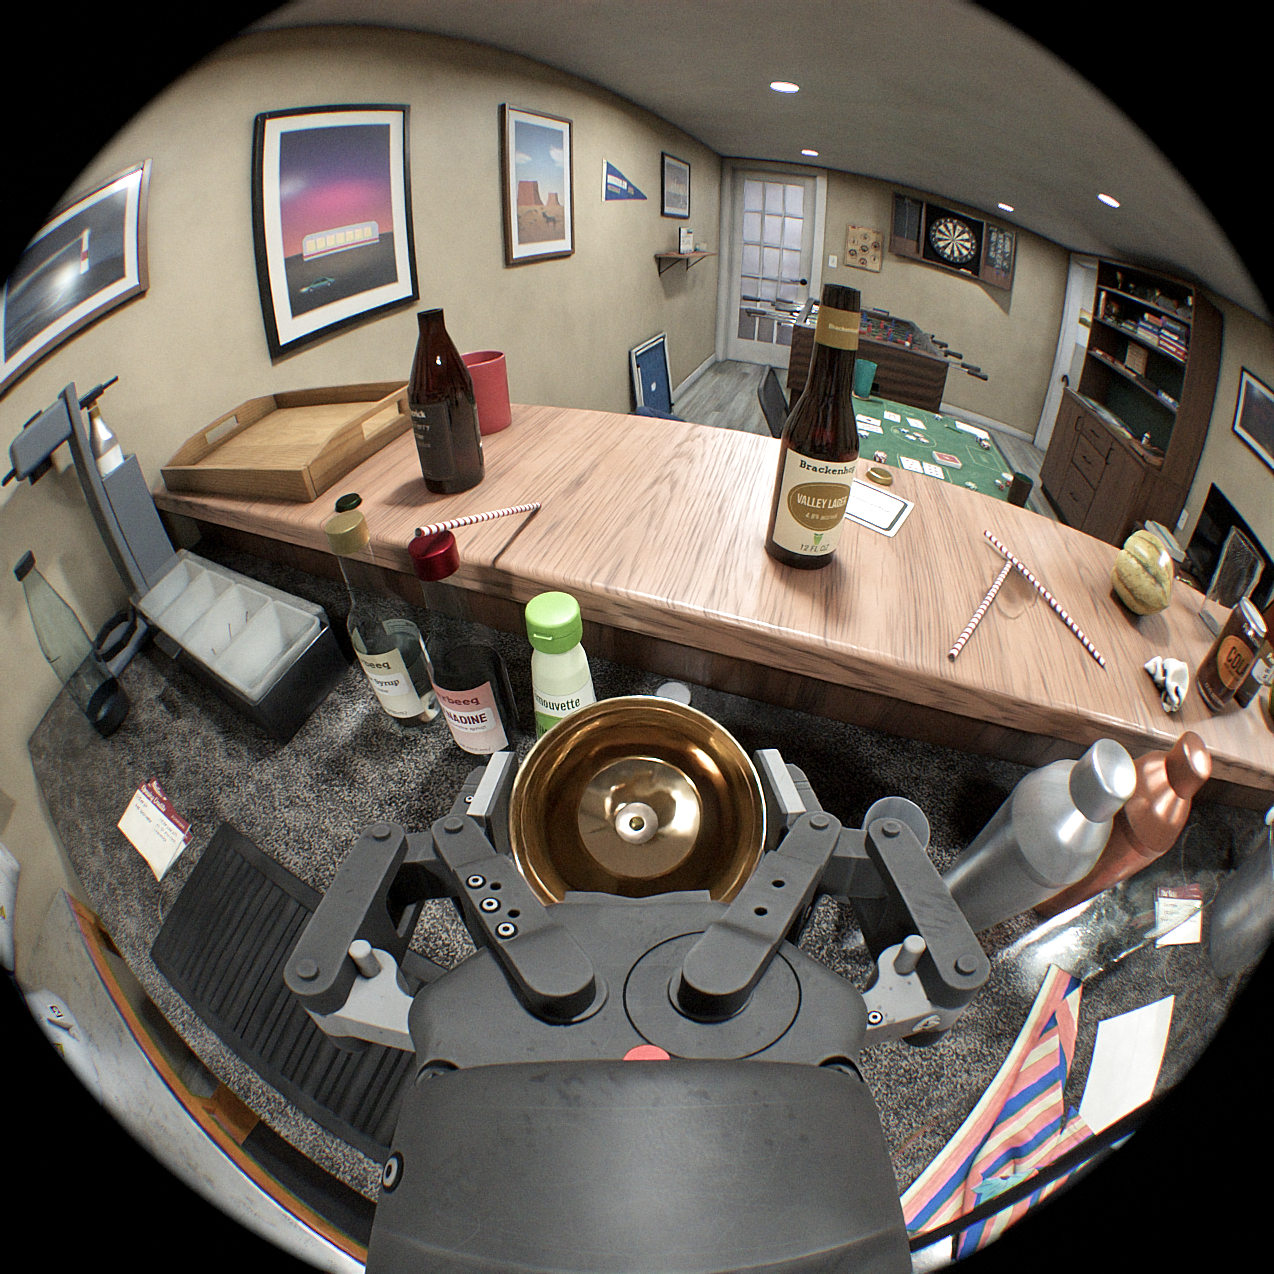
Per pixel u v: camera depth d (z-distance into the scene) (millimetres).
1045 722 323
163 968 249
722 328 4413
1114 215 903
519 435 629
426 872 117
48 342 262
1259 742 222
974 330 3443
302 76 387
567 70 1124
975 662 346
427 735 491
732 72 1102
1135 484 1682
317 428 699
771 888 95
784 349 4425
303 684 481
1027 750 433
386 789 443
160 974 247
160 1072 178
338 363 1011
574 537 457
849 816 424
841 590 406
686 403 3686
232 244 577
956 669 341
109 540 498
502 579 437
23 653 386
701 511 489
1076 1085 162
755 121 1869
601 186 1786
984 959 70
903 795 435
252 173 498
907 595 402
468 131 975
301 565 690
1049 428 3557
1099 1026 202
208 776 429
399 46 526
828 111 1401
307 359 918
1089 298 2562
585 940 90
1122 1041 170
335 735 484
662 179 2309
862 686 373
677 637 409
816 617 382
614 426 644
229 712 496
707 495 512
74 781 373
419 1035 65
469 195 1142
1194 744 187
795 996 74
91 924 307
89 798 364
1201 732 262
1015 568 437
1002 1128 159
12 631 354
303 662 476
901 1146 190
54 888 382
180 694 509
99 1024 164
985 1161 137
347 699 520
